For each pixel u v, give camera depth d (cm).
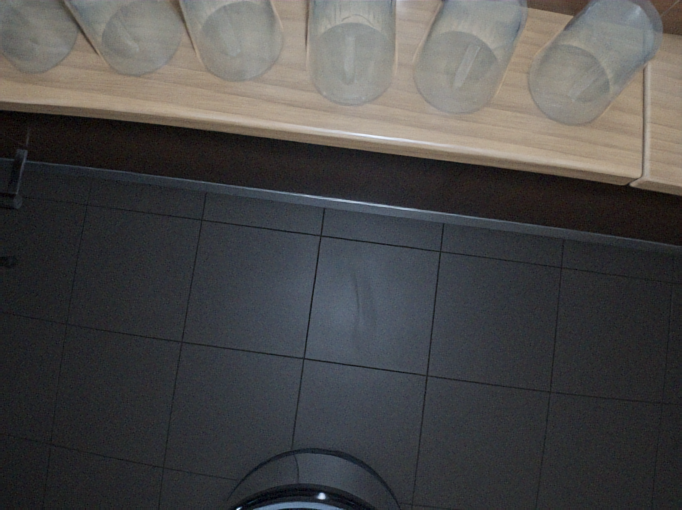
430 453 119.0
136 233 125.2
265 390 120.8
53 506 117.7
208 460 119.0
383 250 124.4
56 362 121.7
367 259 124.2
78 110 40.3
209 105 39.1
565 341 121.7
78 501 117.9
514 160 38.9
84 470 118.7
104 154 104.1
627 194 83.5
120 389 121.0
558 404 120.0
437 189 97.1
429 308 122.8
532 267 123.7
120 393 120.9
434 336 122.0
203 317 122.8
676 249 117.5
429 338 122.0
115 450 119.3
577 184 82.5
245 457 119.1
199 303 123.2
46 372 121.4
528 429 119.4
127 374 121.4
